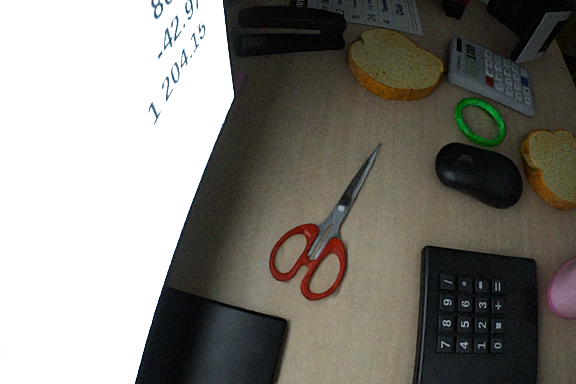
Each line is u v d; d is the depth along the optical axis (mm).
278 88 421
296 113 406
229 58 240
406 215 357
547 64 503
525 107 426
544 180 363
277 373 283
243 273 321
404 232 348
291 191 361
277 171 370
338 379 283
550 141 392
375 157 385
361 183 365
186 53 166
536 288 311
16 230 78
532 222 362
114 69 110
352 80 435
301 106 411
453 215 360
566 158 383
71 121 95
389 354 295
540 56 500
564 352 293
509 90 432
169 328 283
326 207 356
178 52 157
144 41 124
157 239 185
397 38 449
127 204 144
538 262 340
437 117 418
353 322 307
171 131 174
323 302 314
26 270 83
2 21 57
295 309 310
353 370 288
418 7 527
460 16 517
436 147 398
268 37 452
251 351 280
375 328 305
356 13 500
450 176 357
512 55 480
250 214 347
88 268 120
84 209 112
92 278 124
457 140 405
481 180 345
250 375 271
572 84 489
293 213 351
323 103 415
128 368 167
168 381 262
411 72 421
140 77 130
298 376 283
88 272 120
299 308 310
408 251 340
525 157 388
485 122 422
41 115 80
